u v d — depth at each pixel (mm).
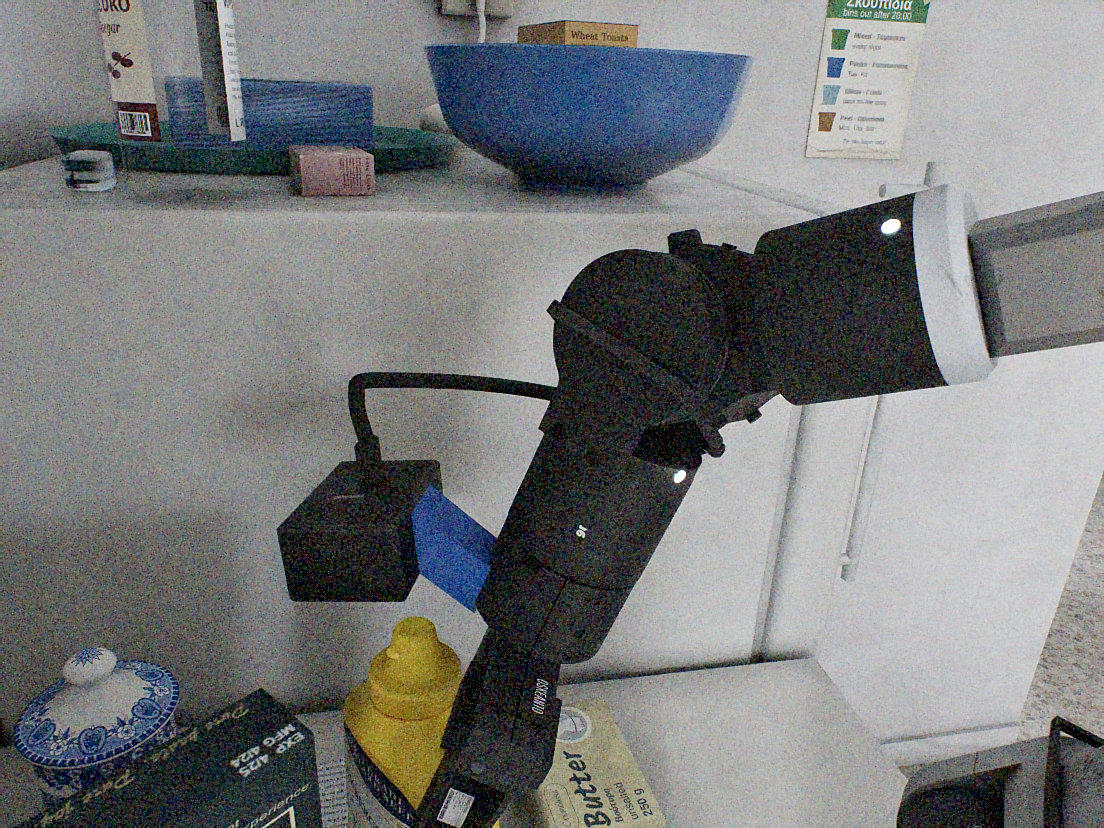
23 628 503
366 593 298
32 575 490
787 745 546
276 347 466
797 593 618
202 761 276
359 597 299
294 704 566
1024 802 284
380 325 473
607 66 479
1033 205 1230
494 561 311
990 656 1605
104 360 450
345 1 945
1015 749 311
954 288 209
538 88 492
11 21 671
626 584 299
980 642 1584
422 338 481
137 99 429
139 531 493
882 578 1467
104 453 470
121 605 510
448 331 483
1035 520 1486
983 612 1553
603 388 262
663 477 277
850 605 1477
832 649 1511
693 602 601
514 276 478
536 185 584
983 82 1138
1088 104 1183
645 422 255
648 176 572
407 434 503
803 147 1123
